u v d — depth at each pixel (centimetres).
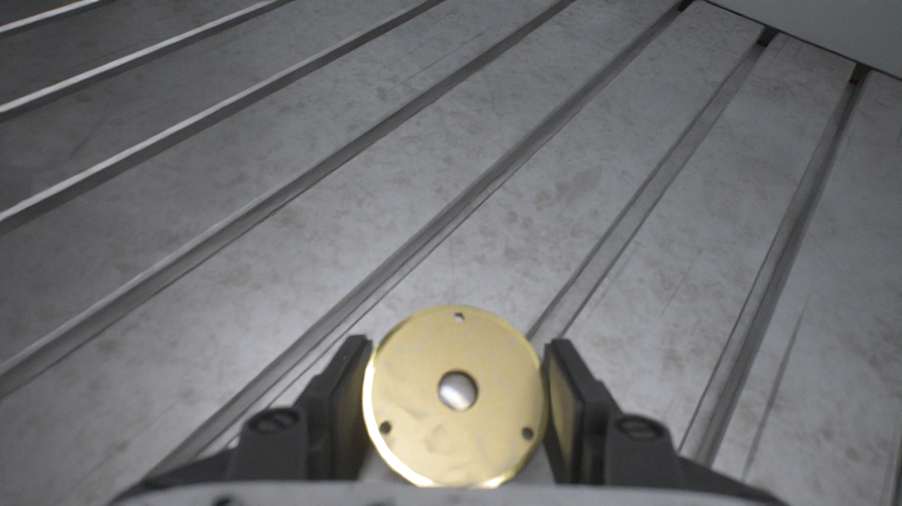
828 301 19.1
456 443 11.6
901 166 24.7
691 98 26.4
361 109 23.0
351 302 17.4
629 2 32.3
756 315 19.8
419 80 24.8
